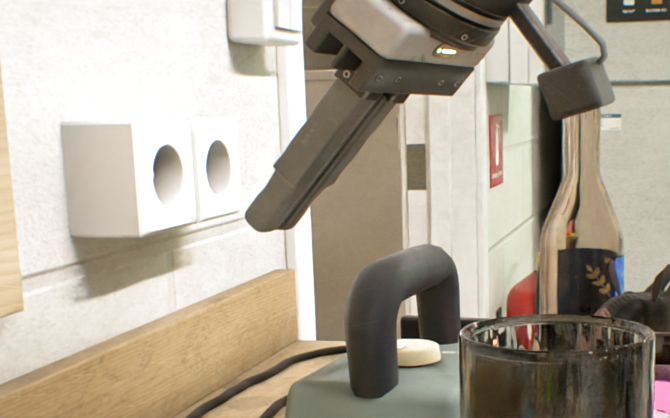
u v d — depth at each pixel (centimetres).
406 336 67.9
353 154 55.7
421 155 194.8
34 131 61.3
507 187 229.3
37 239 61.8
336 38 50.0
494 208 213.7
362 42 48.4
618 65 256.6
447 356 61.7
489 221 208.4
